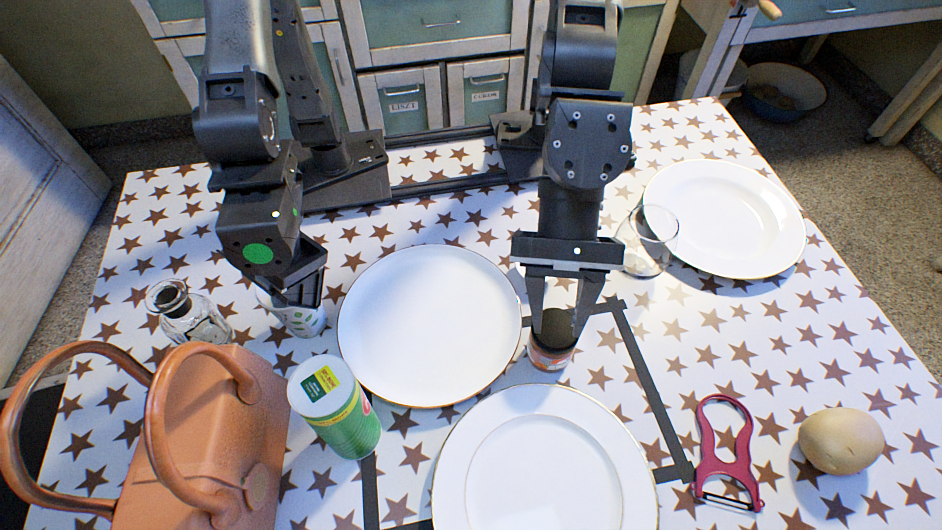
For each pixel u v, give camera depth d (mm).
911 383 683
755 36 1419
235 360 483
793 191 1874
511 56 1474
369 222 842
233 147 439
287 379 653
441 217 850
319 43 1312
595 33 398
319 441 630
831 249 817
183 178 898
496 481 598
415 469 611
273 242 445
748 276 755
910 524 581
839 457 572
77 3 1560
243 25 448
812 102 2095
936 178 1921
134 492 437
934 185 1899
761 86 2225
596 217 436
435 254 786
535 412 639
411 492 596
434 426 642
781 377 686
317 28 1272
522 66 1500
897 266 1674
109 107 1856
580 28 402
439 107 1555
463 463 601
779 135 2060
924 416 656
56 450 620
